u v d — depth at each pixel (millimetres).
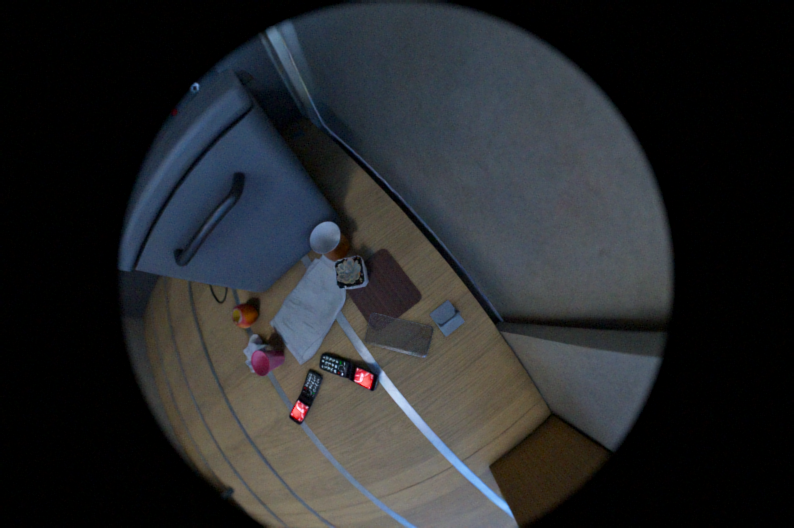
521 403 357
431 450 357
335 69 258
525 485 204
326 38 176
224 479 346
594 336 150
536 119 101
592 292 151
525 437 333
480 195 248
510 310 386
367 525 300
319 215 381
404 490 333
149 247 127
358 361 417
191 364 458
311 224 387
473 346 400
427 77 151
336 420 392
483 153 186
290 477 356
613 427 118
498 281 364
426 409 381
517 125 121
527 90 86
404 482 339
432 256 447
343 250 426
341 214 491
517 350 367
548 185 138
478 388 379
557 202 141
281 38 241
